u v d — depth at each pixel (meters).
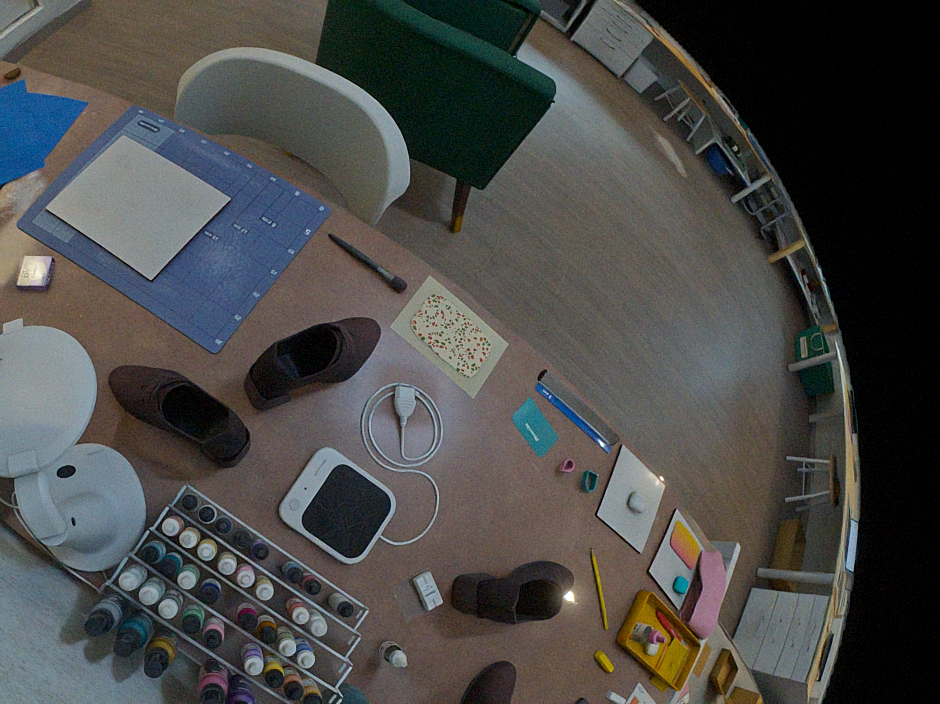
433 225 1.478
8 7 1.224
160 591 0.538
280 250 0.715
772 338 1.476
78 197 0.712
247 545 0.627
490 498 0.705
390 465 0.706
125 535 0.685
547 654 0.695
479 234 1.478
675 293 1.476
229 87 0.730
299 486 0.686
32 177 0.725
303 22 1.519
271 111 0.755
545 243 1.479
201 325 0.711
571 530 0.703
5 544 0.658
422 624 0.698
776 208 1.096
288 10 1.523
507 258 1.475
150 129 0.725
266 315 0.715
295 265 0.718
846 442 0.694
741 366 1.467
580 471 0.706
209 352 0.713
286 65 0.643
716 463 1.449
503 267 1.474
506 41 0.970
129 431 0.708
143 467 0.706
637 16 0.770
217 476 0.706
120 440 0.708
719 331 1.472
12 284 0.717
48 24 1.451
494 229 1.479
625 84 1.535
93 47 1.514
